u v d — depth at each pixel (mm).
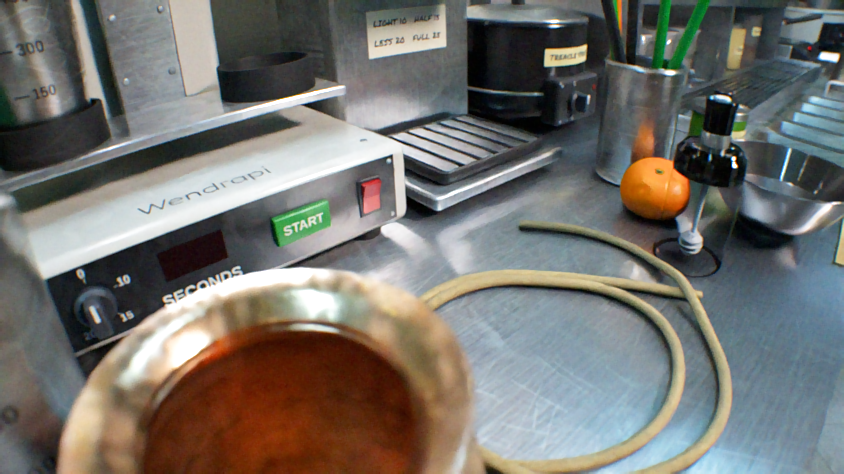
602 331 298
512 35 567
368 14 466
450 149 511
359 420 210
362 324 160
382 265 375
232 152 371
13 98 242
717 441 214
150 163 362
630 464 210
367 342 159
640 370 265
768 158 436
